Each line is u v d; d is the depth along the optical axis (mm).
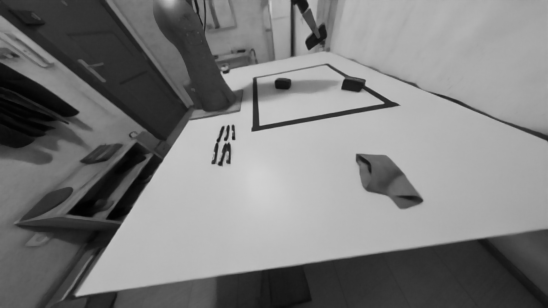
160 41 1858
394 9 649
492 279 645
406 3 600
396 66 689
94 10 1338
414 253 747
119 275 264
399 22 643
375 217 270
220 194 359
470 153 338
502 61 389
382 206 283
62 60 1062
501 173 294
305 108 610
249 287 747
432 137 391
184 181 410
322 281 722
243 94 838
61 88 1034
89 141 1141
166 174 442
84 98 1155
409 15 586
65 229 943
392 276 698
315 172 365
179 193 381
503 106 391
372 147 397
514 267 637
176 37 460
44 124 861
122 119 1423
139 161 1294
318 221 280
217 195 359
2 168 764
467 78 459
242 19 1778
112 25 1483
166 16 421
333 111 560
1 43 823
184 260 266
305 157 407
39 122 911
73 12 1179
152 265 268
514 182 278
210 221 313
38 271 819
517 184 275
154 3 420
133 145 1269
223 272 244
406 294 650
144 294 790
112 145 1150
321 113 562
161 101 1987
